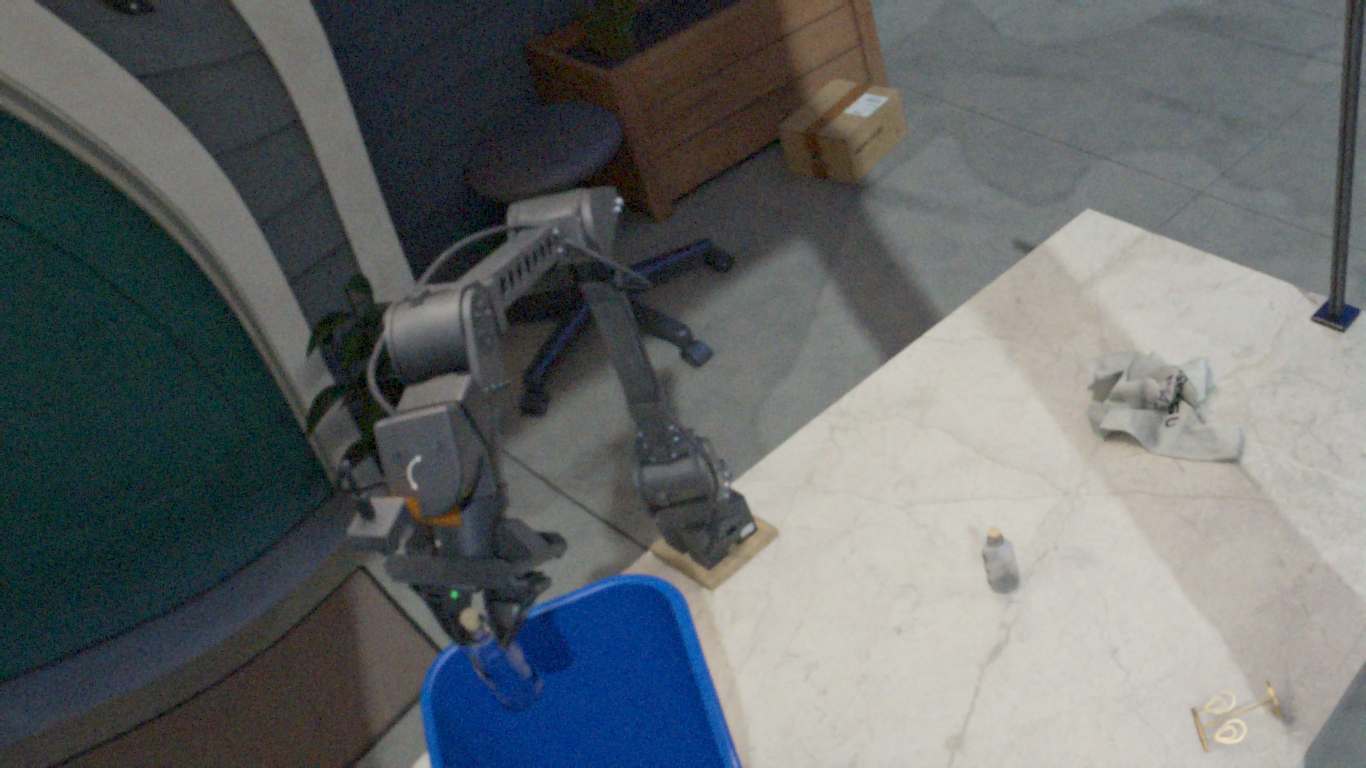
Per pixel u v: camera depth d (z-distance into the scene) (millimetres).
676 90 3242
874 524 1631
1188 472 1713
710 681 1016
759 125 3537
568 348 2947
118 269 2016
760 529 1597
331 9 2596
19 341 1989
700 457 1438
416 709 2156
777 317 3048
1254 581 1572
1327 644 1502
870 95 3569
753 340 2981
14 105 1866
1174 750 1390
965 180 3521
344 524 2481
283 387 2308
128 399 2100
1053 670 1467
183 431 2183
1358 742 2197
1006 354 1891
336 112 2122
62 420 2055
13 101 1865
